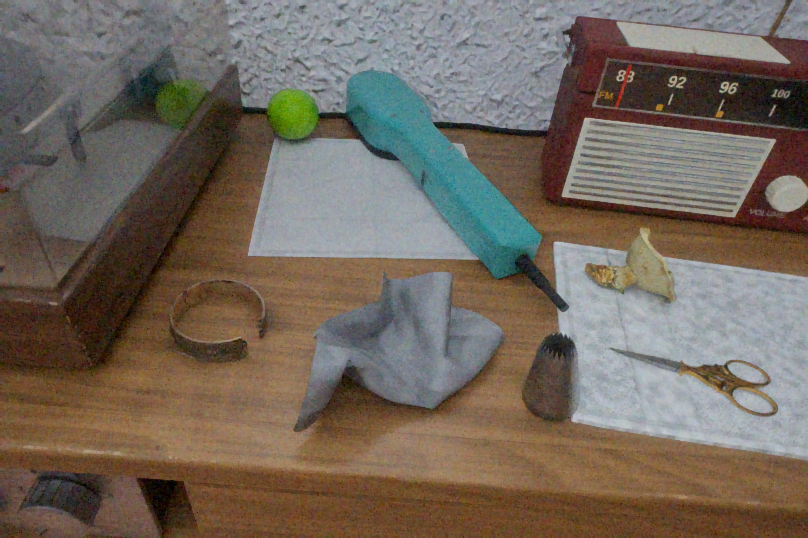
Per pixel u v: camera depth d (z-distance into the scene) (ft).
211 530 1.213
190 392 1.136
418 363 1.172
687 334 1.351
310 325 1.302
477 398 1.176
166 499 1.568
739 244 1.683
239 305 1.335
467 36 2.002
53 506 1.284
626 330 1.347
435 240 1.584
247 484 1.063
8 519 1.482
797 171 1.601
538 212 1.738
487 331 1.235
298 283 1.409
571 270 1.509
